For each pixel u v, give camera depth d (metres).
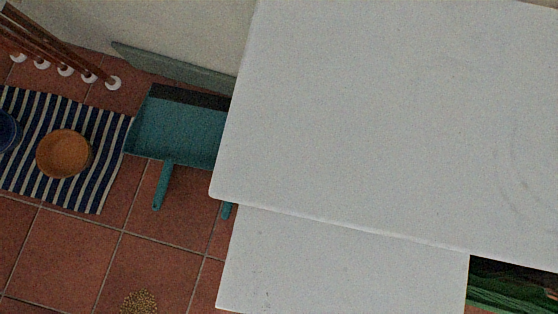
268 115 0.155
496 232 0.150
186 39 0.470
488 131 0.159
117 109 0.657
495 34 0.168
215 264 0.615
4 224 0.609
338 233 0.391
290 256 0.384
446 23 0.168
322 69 0.160
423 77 0.162
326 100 0.157
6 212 0.613
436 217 0.150
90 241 0.611
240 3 0.332
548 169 0.157
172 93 0.664
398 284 0.384
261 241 0.385
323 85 0.159
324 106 0.157
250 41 0.161
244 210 0.390
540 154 0.158
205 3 0.353
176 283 0.605
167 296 0.601
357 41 0.163
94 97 0.659
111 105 0.658
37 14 0.554
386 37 0.165
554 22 0.171
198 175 0.642
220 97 0.671
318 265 0.383
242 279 0.377
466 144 0.157
